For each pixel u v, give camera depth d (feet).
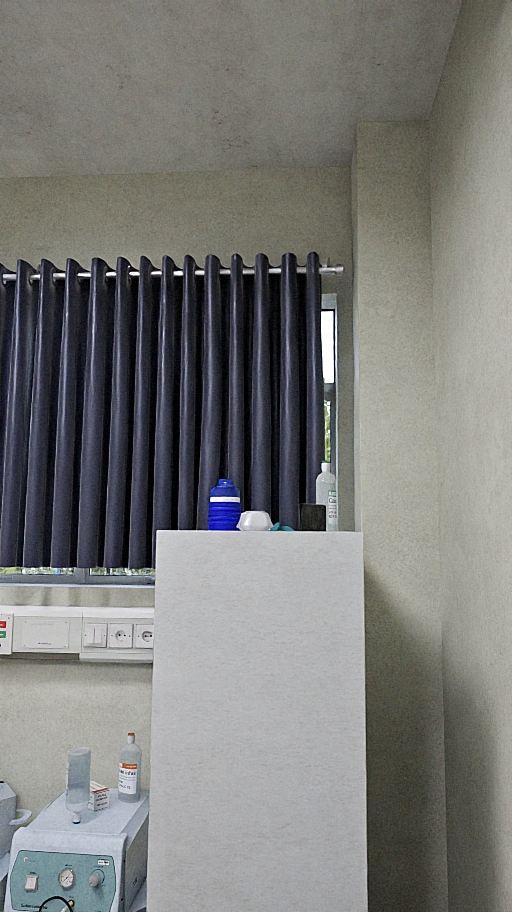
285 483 7.810
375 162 7.844
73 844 6.332
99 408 8.152
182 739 4.849
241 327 8.126
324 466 6.293
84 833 6.435
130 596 8.354
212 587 4.968
